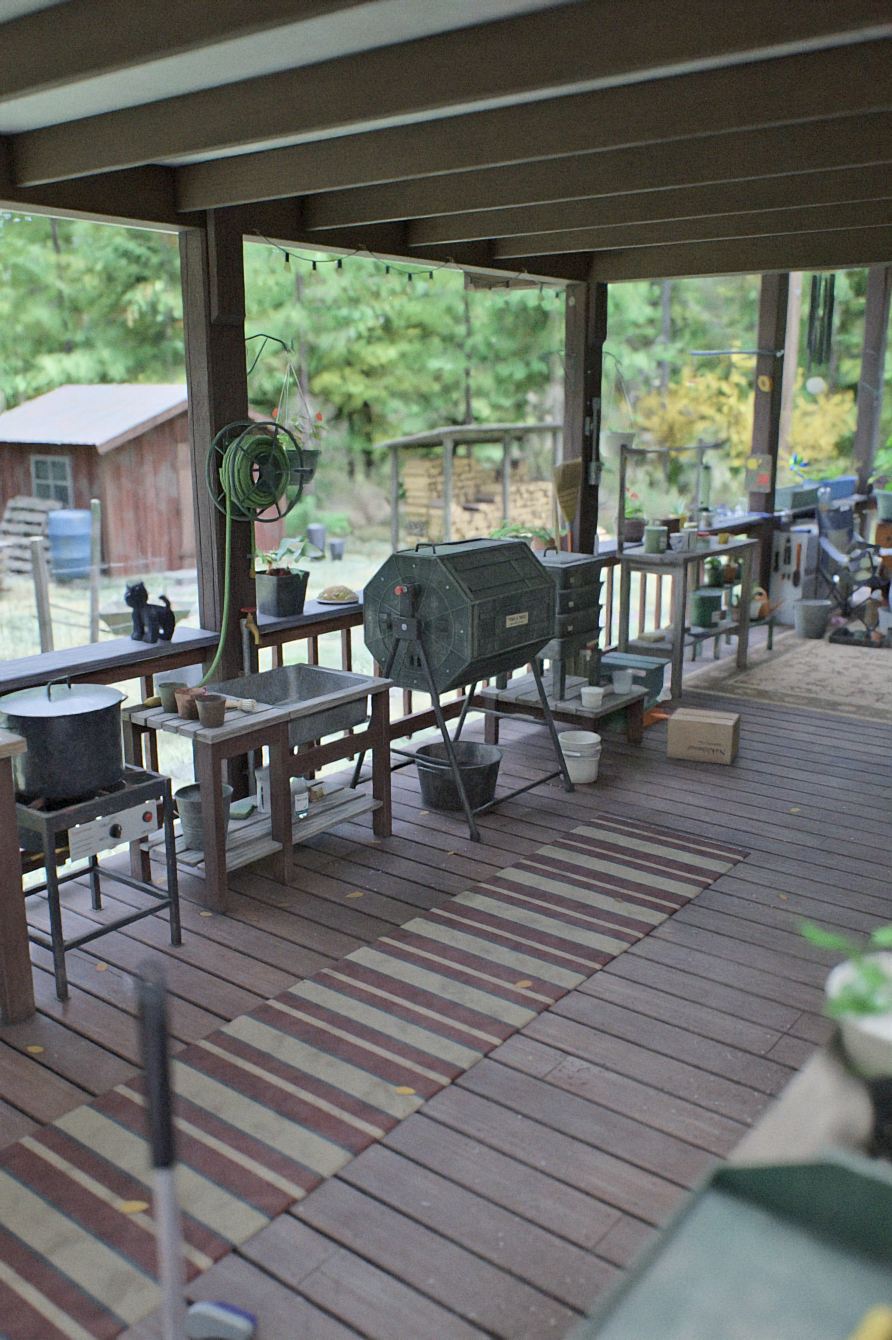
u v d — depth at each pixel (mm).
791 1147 1281
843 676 6911
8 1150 2604
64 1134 2659
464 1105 2777
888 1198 1093
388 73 2511
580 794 4918
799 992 3296
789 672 7014
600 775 5161
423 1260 2282
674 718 5372
